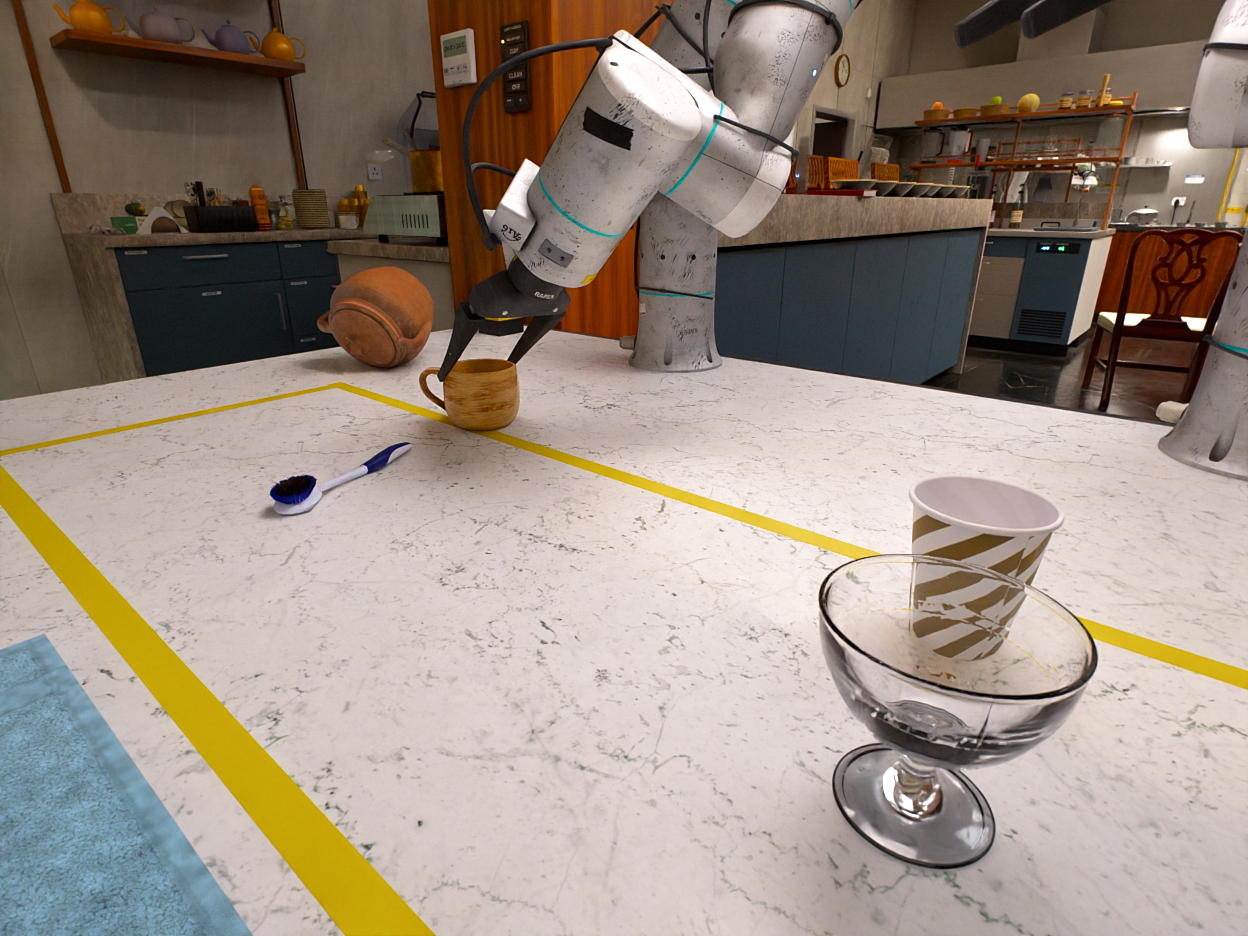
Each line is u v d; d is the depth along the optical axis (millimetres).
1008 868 274
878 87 8636
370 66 3821
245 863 277
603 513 591
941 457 720
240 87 3372
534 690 375
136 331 2767
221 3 3232
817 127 8621
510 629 429
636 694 372
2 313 2910
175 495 631
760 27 634
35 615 446
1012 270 5101
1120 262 6303
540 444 762
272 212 3301
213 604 458
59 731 342
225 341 3026
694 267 1048
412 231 1924
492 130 1586
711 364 1106
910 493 391
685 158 635
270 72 3334
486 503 611
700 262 1050
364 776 319
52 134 2872
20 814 296
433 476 673
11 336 2949
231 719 355
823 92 7634
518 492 635
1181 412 752
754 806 302
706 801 305
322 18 3577
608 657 402
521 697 370
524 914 257
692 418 854
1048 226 5172
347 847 284
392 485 651
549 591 471
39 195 2909
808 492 633
